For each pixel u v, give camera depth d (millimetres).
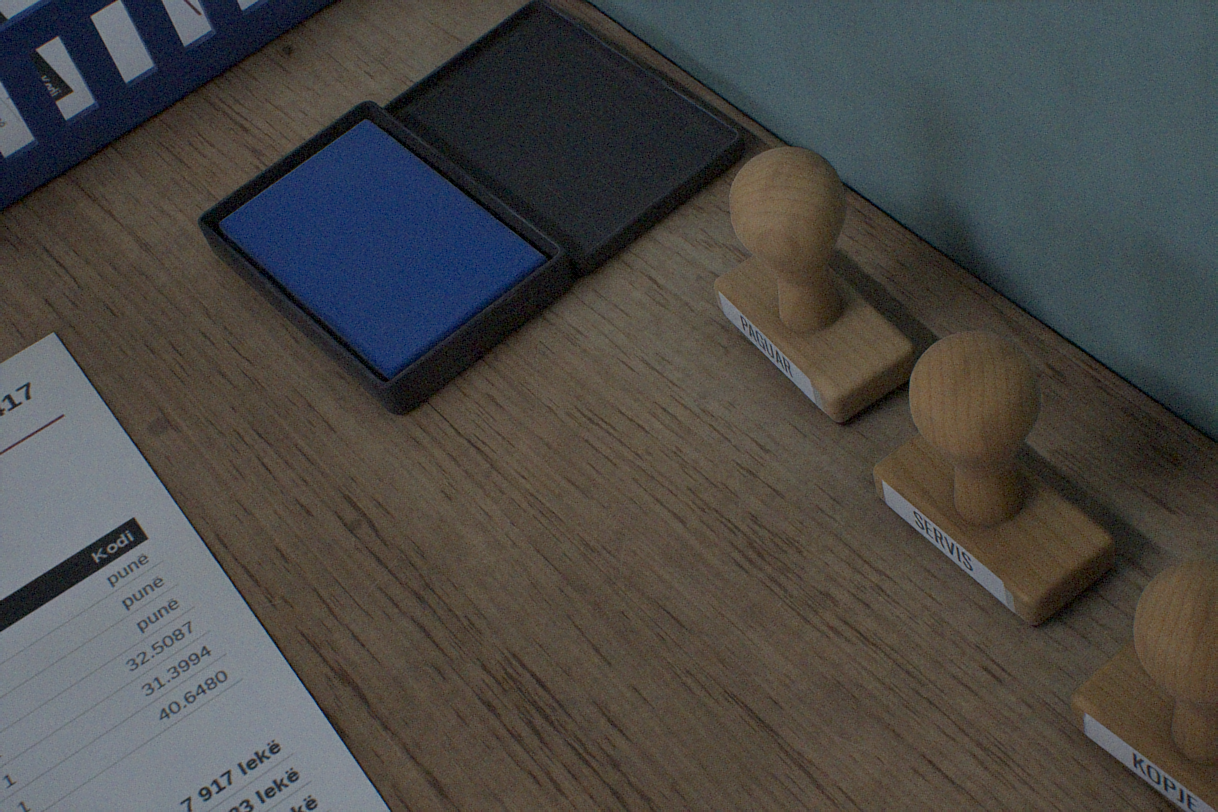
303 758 579
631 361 643
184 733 593
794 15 634
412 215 683
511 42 742
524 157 705
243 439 658
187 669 606
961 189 615
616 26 740
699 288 656
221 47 761
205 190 733
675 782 551
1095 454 586
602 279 667
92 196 744
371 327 656
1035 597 543
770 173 572
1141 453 583
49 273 724
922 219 647
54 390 687
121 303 707
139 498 650
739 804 543
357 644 600
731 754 552
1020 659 551
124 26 790
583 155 699
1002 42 548
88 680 611
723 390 628
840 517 591
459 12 763
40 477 665
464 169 708
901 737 545
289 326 684
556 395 641
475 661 588
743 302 625
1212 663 461
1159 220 540
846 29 612
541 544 608
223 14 753
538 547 607
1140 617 473
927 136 612
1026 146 570
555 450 628
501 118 719
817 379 602
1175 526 566
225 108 758
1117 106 523
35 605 633
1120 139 531
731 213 582
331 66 760
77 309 710
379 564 616
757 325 620
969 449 522
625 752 559
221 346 685
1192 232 531
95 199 742
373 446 645
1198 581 467
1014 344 525
